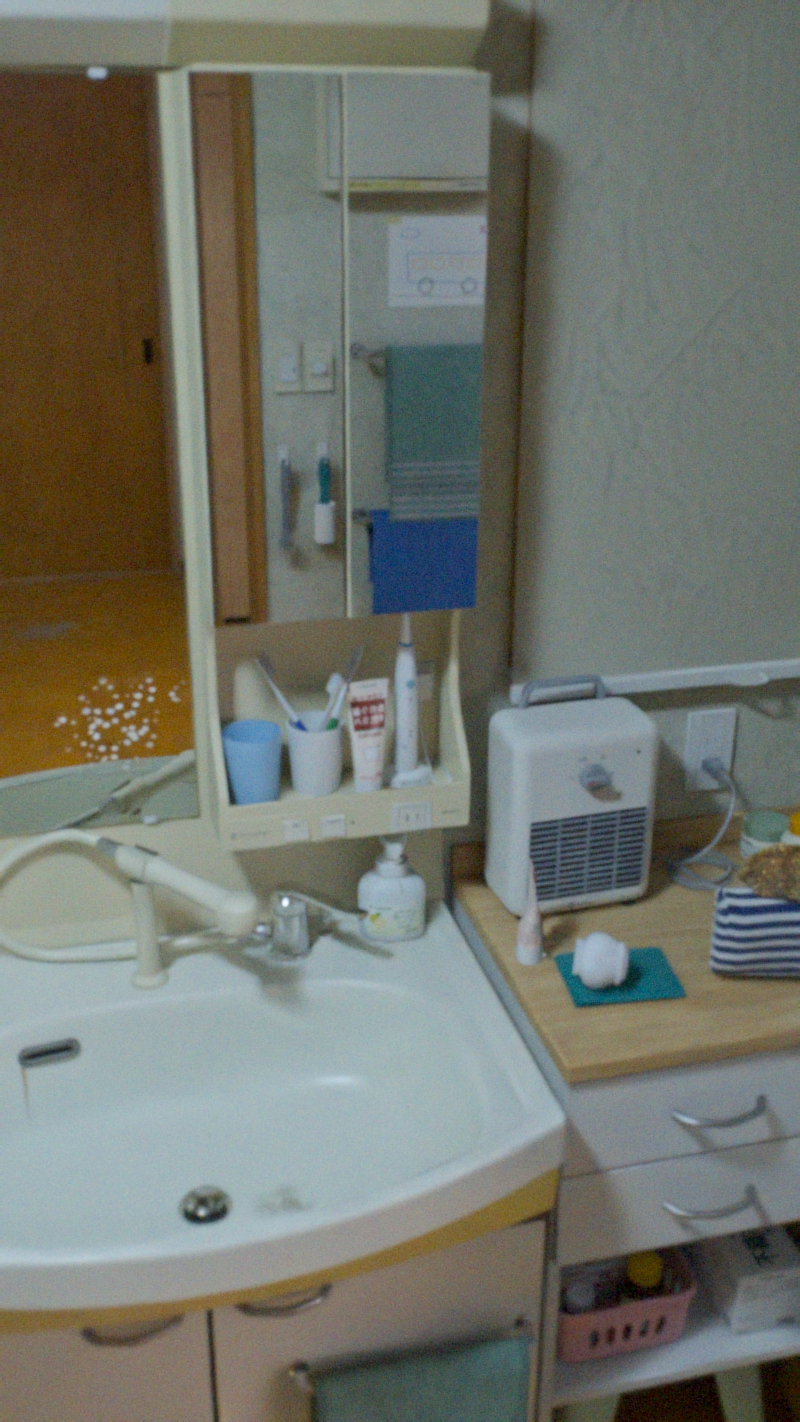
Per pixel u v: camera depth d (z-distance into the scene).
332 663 1.740
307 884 1.849
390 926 1.798
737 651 1.883
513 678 1.813
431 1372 1.569
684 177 1.630
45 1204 1.562
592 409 1.705
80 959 1.757
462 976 1.728
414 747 1.740
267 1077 1.729
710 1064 1.590
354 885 1.868
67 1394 1.510
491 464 1.722
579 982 1.657
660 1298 1.786
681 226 1.649
